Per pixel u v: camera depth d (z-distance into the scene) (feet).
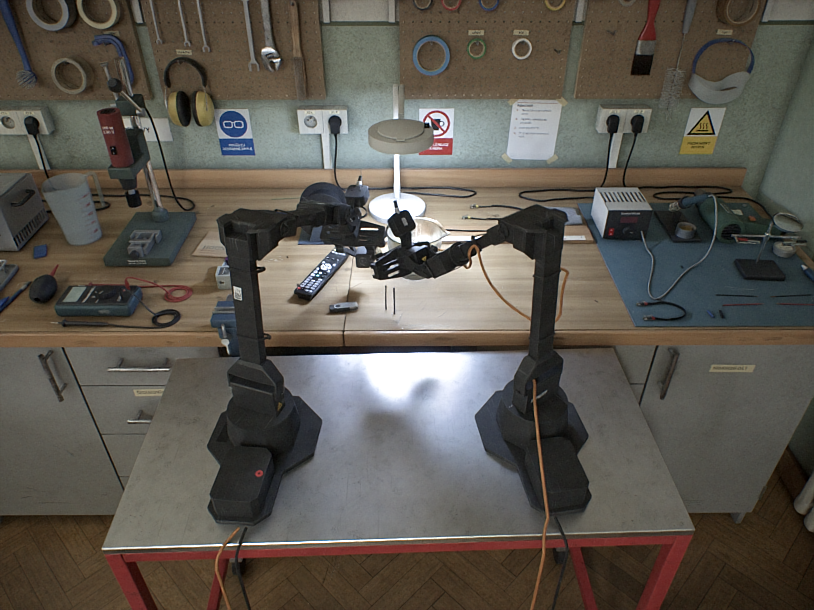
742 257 5.463
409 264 4.315
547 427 3.751
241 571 6.030
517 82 5.982
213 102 6.165
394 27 5.760
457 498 3.611
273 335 4.654
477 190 6.533
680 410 5.466
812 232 5.846
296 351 8.078
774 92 6.125
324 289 5.101
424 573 6.121
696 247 5.597
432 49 5.800
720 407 5.446
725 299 4.965
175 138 6.382
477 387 4.342
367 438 3.974
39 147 6.231
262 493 3.502
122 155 4.971
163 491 3.653
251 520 3.463
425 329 4.683
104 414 5.472
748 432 5.636
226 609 5.837
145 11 5.600
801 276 5.224
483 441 3.915
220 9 5.592
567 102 6.172
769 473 5.977
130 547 3.365
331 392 4.305
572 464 3.586
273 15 5.623
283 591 5.976
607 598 5.917
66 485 6.049
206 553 3.423
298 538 3.406
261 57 5.698
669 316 4.790
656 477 3.728
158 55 5.824
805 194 5.947
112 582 6.051
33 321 4.767
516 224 3.227
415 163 6.551
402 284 5.156
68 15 5.434
